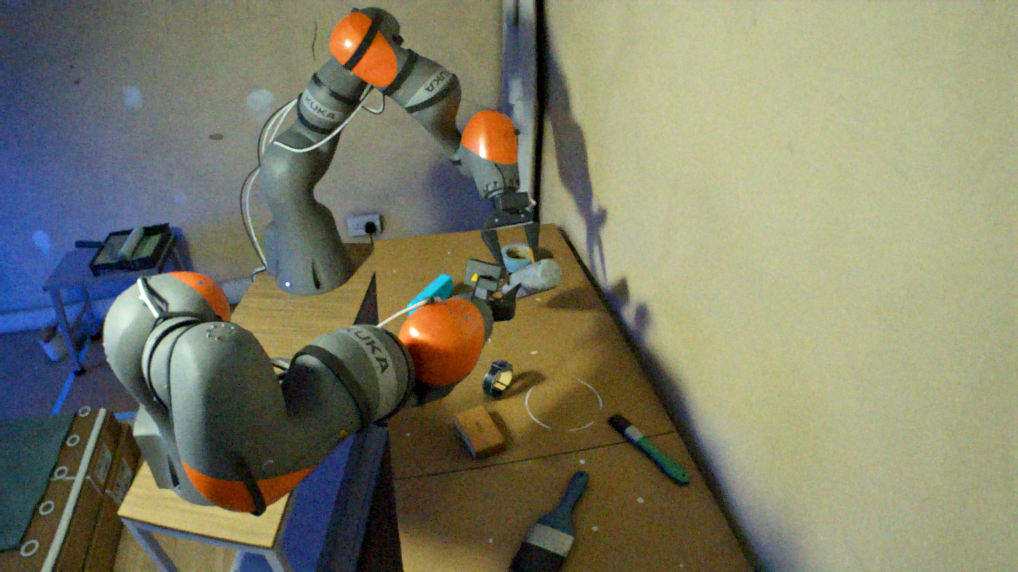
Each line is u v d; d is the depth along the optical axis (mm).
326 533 1484
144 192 2354
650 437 1125
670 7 976
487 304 1073
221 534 981
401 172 2614
